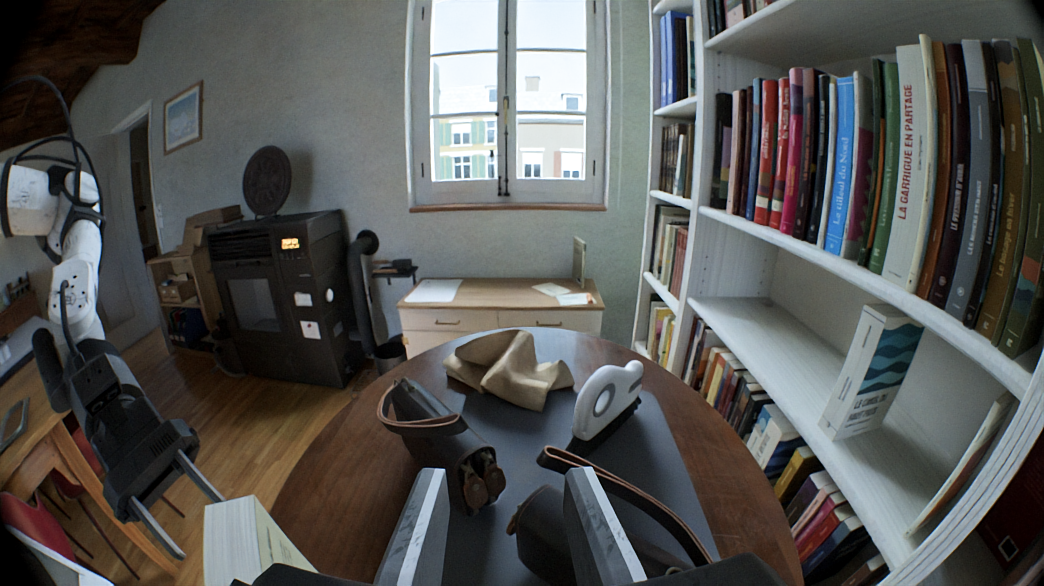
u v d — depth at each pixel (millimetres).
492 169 1696
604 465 435
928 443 277
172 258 1543
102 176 1305
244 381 1689
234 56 1307
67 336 88
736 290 847
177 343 1786
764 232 511
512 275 1859
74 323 122
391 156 1621
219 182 1620
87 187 185
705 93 665
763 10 380
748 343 619
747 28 457
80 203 173
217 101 1411
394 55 1417
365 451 445
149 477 137
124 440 132
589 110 1596
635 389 495
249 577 110
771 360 556
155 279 1629
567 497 102
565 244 1793
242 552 123
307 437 1364
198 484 171
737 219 603
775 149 490
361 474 404
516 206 1693
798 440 472
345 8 1284
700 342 831
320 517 326
